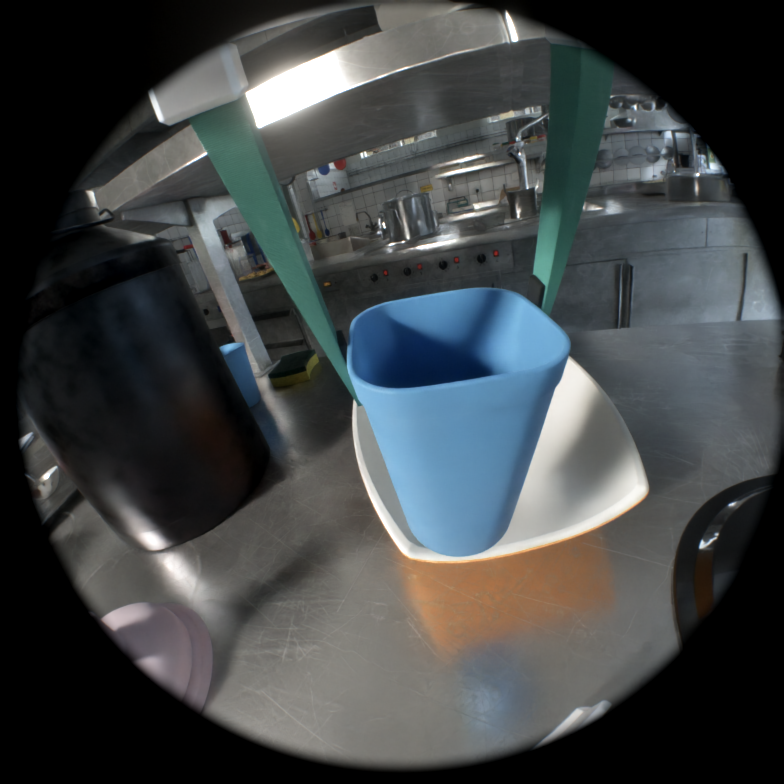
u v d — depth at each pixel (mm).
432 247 1560
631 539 218
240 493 342
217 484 319
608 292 1468
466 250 1553
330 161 600
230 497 332
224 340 2649
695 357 382
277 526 308
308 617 225
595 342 473
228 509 331
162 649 186
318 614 226
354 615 220
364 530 283
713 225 1190
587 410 264
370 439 296
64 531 357
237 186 63
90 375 230
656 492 244
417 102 356
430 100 359
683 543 199
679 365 376
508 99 410
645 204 1485
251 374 537
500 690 163
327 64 259
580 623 182
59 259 208
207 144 56
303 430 447
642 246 1329
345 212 4524
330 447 400
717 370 349
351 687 180
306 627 218
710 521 204
